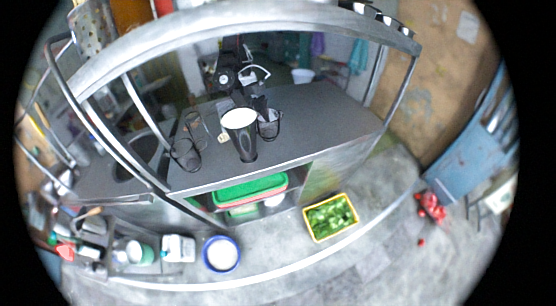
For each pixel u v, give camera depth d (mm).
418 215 724
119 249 418
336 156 488
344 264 649
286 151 419
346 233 800
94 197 292
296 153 412
